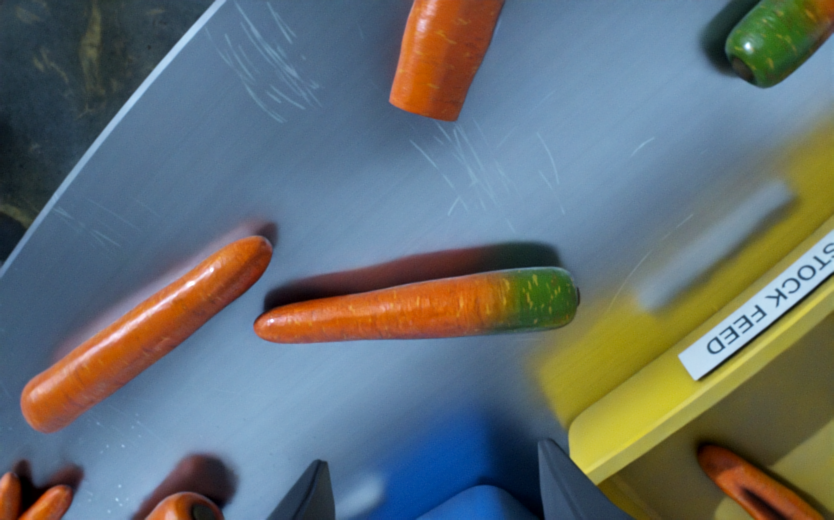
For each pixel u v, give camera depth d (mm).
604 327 307
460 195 278
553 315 267
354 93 259
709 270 294
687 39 247
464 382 320
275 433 336
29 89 1103
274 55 253
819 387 321
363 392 323
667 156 270
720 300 301
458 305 269
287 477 350
